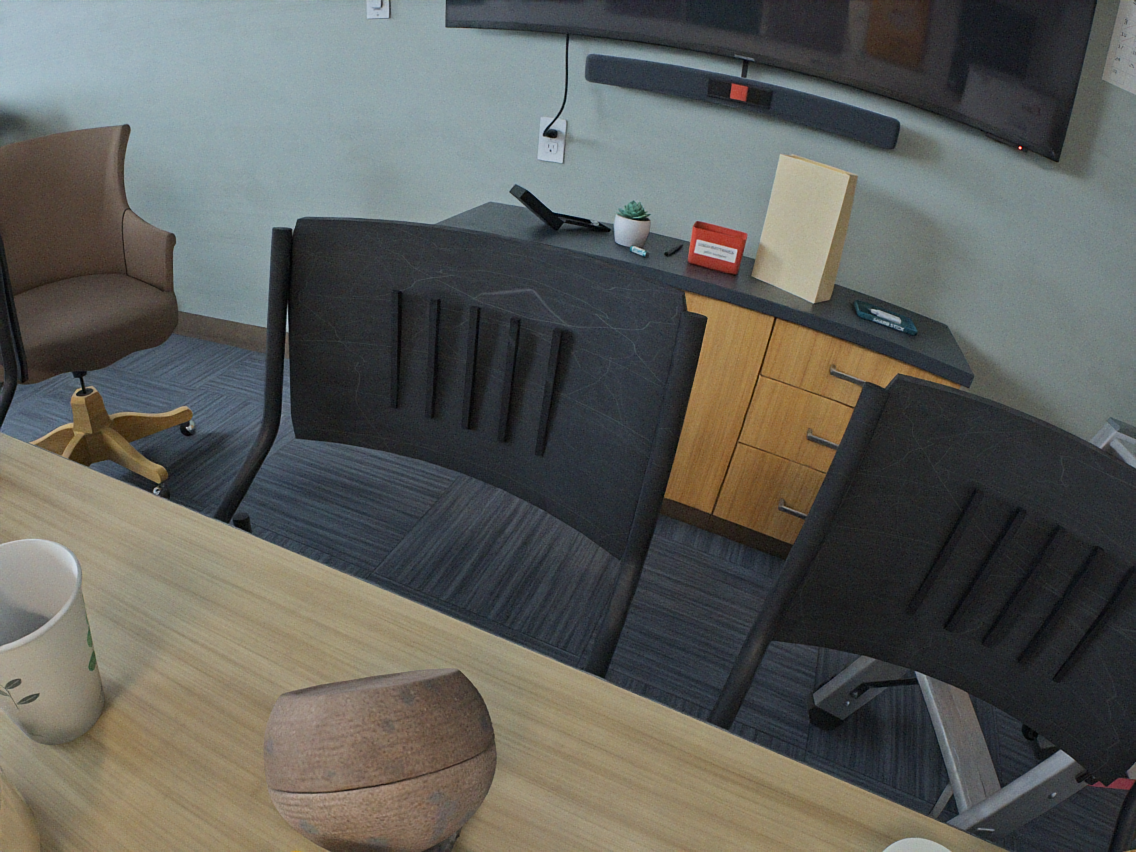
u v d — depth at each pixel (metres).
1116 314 0.895
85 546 0.477
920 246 1.138
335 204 1.934
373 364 0.754
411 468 1.864
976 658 0.498
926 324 1.171
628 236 1.352
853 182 1.027
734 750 0.339
